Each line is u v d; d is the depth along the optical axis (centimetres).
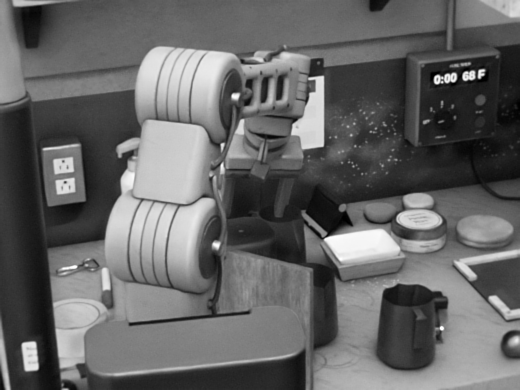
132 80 213.2
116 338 110.0
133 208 125.6
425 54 224.8
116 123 215.6
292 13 216.7
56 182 211.8
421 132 227.3
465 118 228.8
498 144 240.4
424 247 214.9
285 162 173.3
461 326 192.4
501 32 230.4
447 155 238.1
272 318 112.6
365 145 231.9
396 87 228.8
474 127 230.2
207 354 107.1
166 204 125.6
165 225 123.6
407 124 230.4
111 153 217.6
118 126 215.9
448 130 228.8
